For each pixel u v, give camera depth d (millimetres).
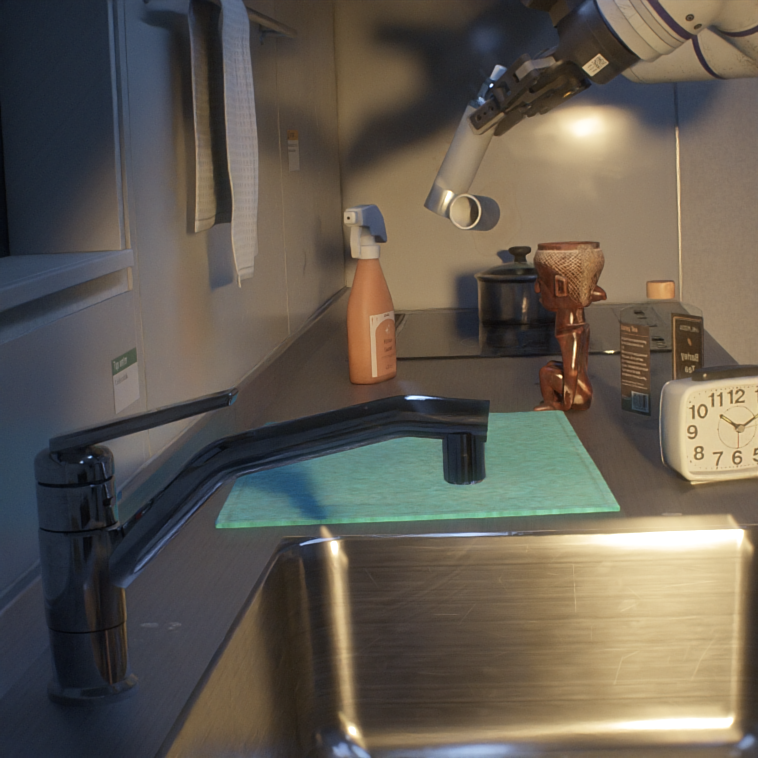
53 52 1304
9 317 1044
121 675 940
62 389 1146
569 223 2993
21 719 907
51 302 1141
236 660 1058
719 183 2964
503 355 2346
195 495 917
